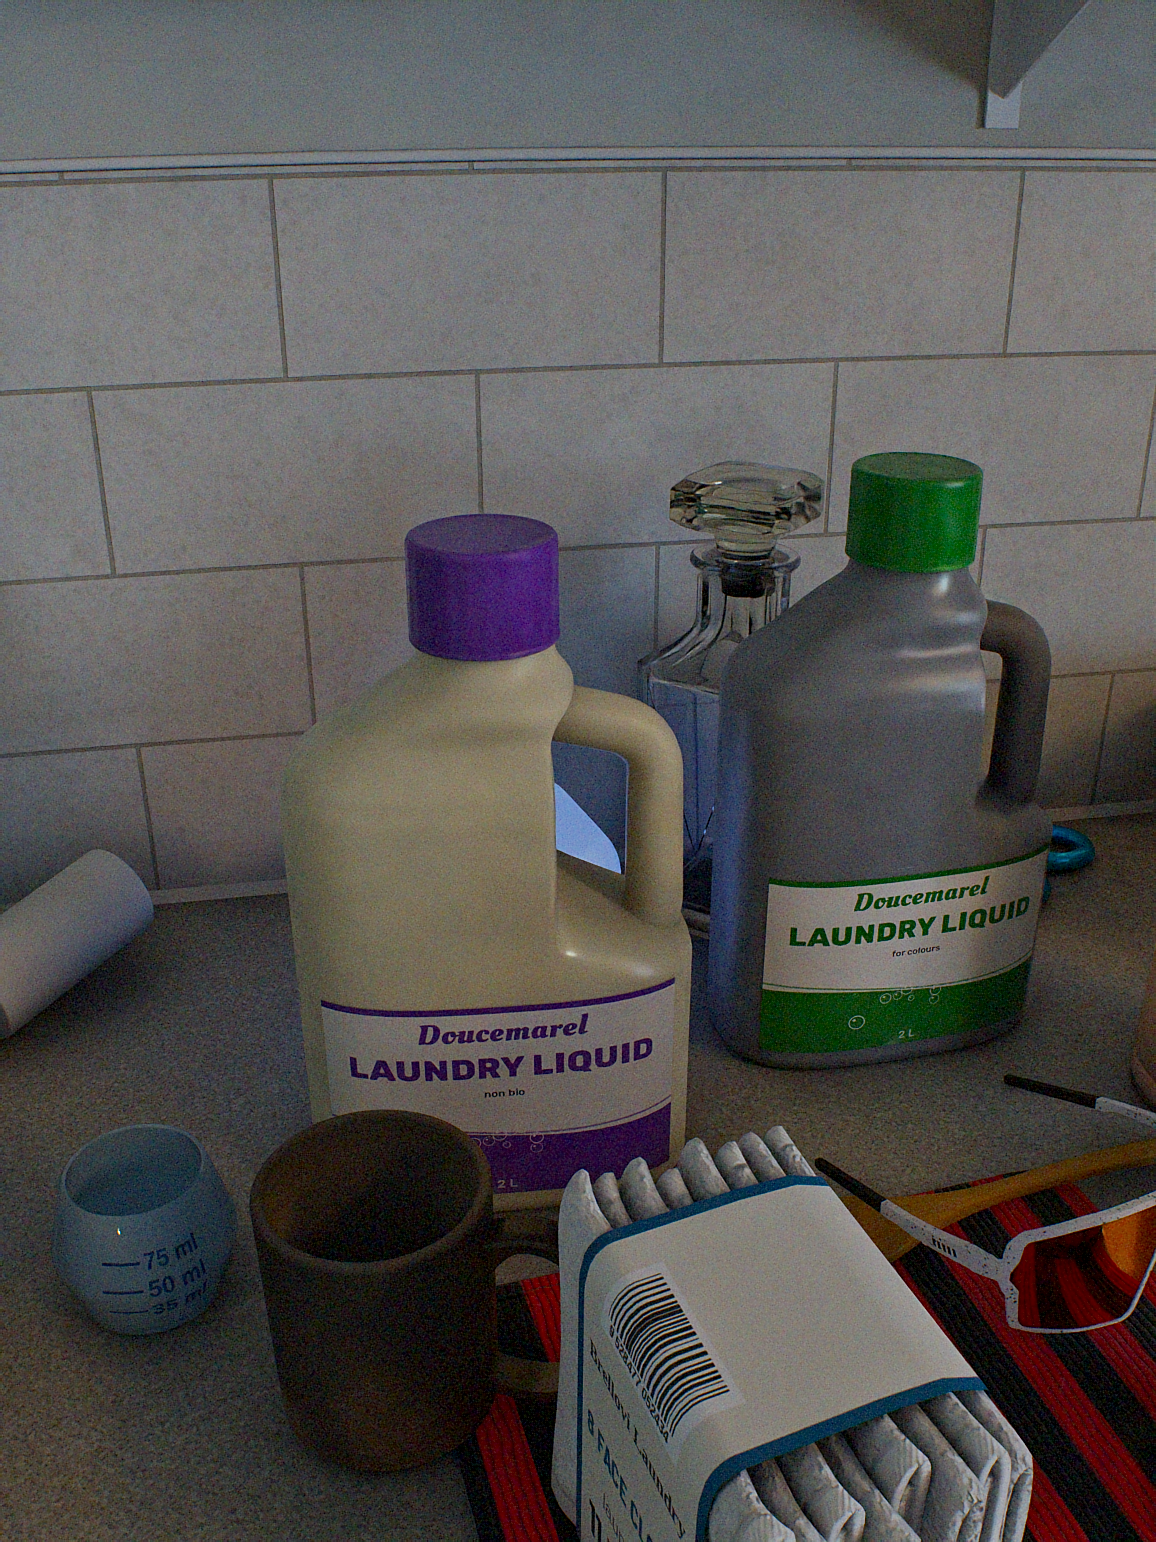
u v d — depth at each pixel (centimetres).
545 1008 57.5
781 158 75.0
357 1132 52.3
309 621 80.9
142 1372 54.1
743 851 66.9
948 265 78.9
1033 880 69.4
